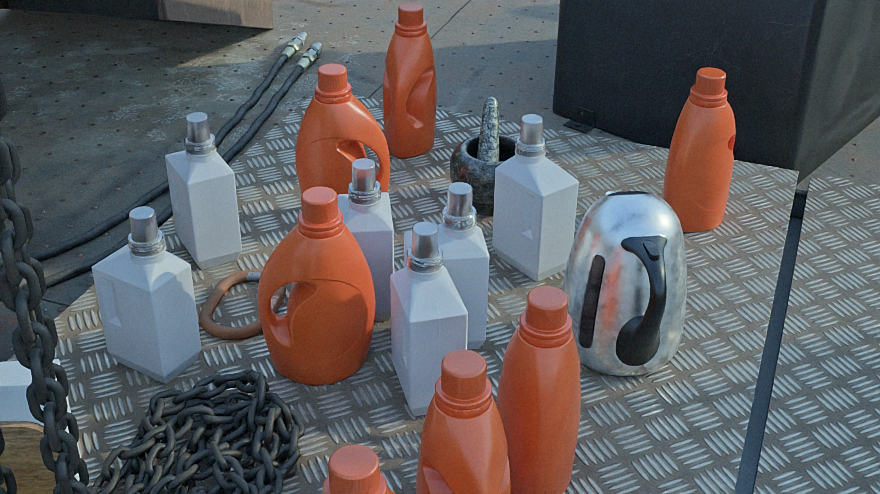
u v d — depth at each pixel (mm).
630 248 1400
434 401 1123
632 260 1413
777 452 1389
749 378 1516
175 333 1466
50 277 1911
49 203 2168
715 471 1360
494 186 1819
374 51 2853
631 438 1410
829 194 1962
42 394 951
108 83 2666
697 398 1479
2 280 901
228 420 1384
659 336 1465
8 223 2101
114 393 1476
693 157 1758
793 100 2121
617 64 2361
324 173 1780
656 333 1417
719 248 1803
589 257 1443
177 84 2664
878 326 1622
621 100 2392
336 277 1410
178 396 1404
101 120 2490
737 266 1758
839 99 2265
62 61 2782
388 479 1343
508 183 1675
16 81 2674
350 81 2689
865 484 1341
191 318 1487
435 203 1921
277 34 2949
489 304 1662
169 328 1452
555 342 1199
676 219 1445
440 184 1979
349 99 1747
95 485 1307
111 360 1537
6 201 871
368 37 2936
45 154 2347
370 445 1395
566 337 1205
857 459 1379
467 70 2752
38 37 2923
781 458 1380
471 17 3073
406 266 1512
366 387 1492
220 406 1425
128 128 2456
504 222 1717
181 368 1506
